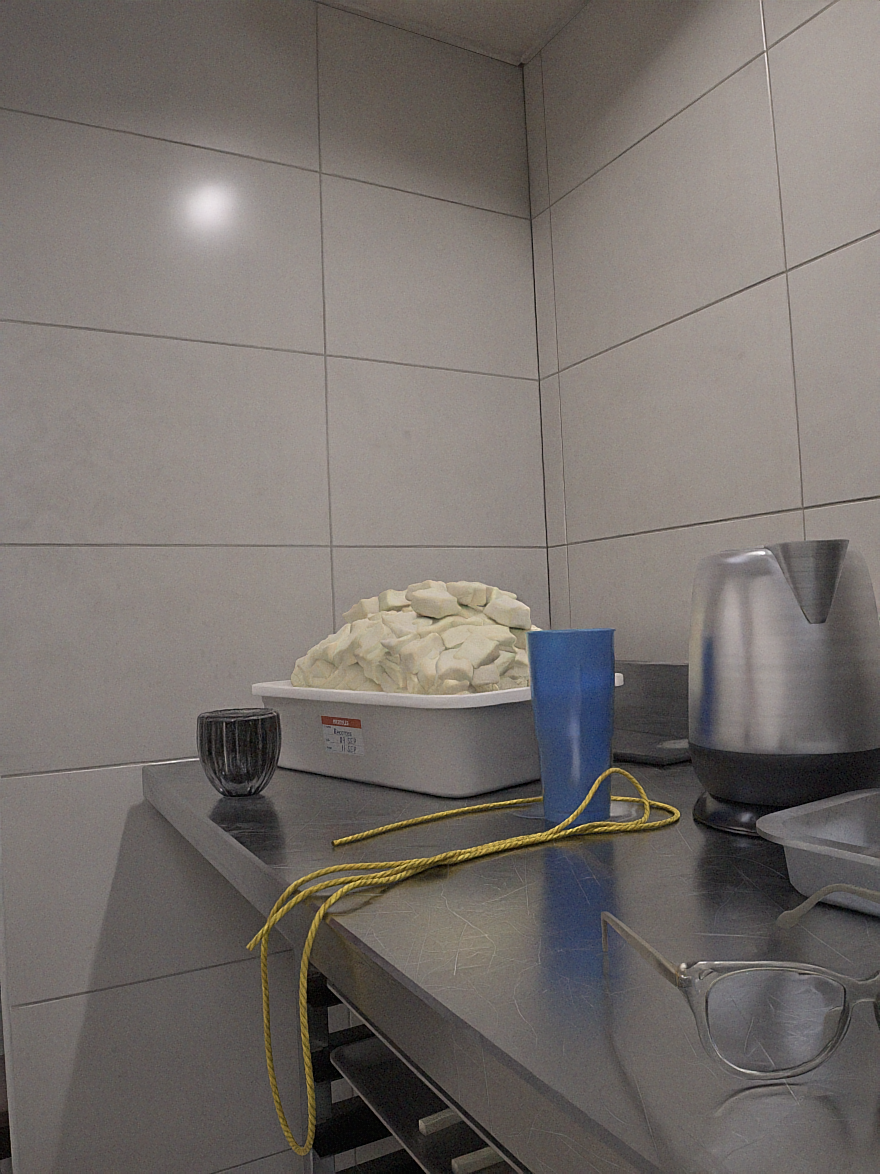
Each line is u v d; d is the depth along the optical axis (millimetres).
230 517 1162
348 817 743
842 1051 313
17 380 1040
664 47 1145
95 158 1097
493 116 1412
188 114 1160
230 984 1125
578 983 389
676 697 1126
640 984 384
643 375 1202
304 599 1206
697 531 1117
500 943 442
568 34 1332
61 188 1075
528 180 1448
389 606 1029
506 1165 775
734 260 1050
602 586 1290
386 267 1298
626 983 386
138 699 1090
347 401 1255
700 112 1091
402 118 1326
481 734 806
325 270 1249
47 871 1026
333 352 1248
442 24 1344
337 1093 1187
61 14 1083
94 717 1063
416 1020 390
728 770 637
